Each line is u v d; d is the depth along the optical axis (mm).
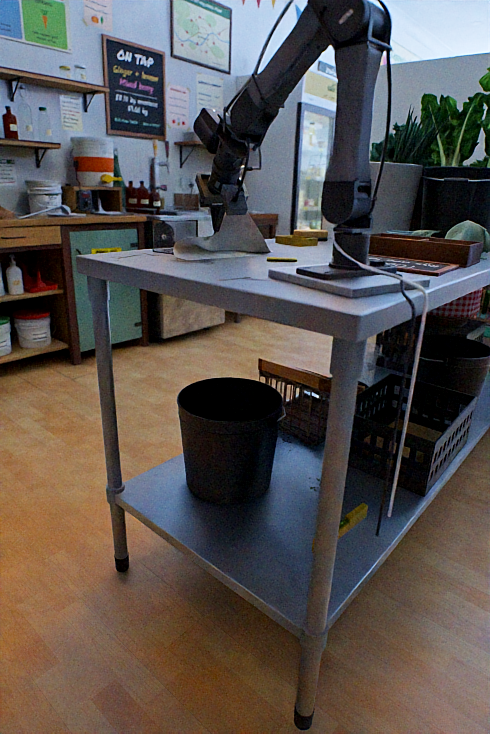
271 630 1158
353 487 1279
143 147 3363
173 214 3033
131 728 925
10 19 2492
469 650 1114
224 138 887
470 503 1673
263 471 1191
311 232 1454
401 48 5757
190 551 1037
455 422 1307
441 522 1570
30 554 1369
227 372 2818
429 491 1270
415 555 1420
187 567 1348
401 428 1553
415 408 1757
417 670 1064
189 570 1337
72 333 2766
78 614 1180
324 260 1057
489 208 1602
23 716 935
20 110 2672
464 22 5581
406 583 1314
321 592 792
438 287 796
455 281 862
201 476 1171
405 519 1156
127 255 1031
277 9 4002
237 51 3789
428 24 5726
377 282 722
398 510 1189
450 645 1127
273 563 1005
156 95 3310
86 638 1116
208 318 3460
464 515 1608
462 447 1494
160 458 1895
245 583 950
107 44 2938
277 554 1031
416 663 1081
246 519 1139
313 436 1508
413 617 1204
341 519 1150
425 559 1405
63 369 2775
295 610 891
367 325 612
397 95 2858
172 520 1126
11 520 1506
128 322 3072
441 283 826
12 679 1008
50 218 2477
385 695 1007
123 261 945
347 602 926
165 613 1195
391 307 658
